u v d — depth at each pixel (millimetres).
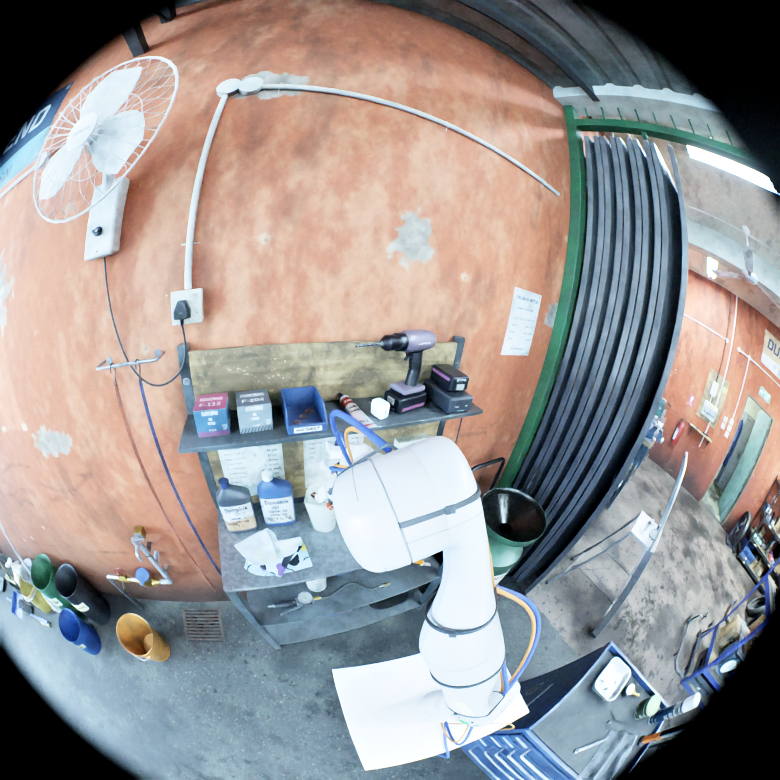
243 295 634
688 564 1023
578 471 1162
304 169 526
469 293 913
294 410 761
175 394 659
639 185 494
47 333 335
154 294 515
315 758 345
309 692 780
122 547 745
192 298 544
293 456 885
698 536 1277
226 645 914
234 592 613
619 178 581
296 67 295
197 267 543
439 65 382
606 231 802
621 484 1990
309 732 522
